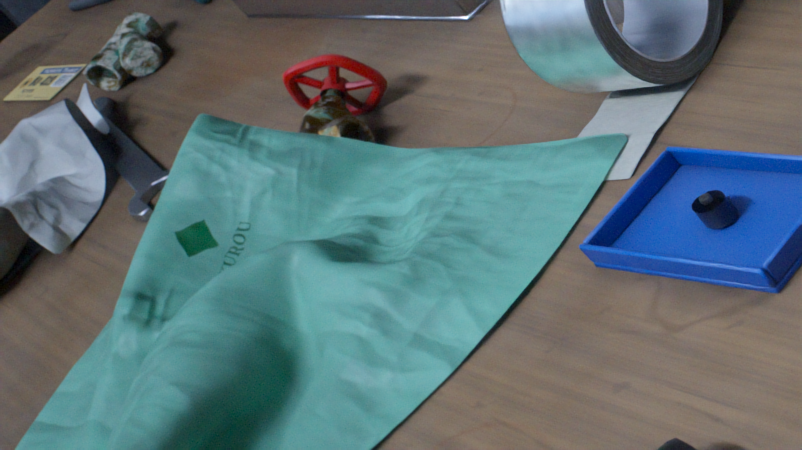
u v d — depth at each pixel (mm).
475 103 838
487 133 804
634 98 764
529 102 811
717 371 575
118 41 1125
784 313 586
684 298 620
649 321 617
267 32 1072
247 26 1101
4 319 891
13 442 763
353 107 885
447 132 824
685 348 594
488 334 657
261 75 1011
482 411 616
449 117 838
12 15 1582
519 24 718
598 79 729
